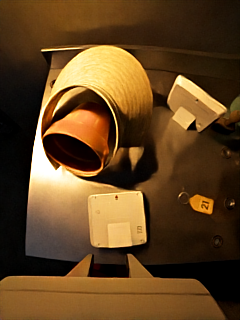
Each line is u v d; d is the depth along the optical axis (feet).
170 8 1.039
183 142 1.456
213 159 1.423
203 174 1.401
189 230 1.321
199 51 1.344
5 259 3.934
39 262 3.919
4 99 2.229
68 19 1.141
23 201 4.206
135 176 1.412
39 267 3.895
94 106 1.204
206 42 1.259
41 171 1.436
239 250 1.271
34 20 1.146
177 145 1.452
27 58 1.519
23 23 1.167
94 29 1.225
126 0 1.007
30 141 4.496
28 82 1.900
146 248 1.306
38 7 1.062
